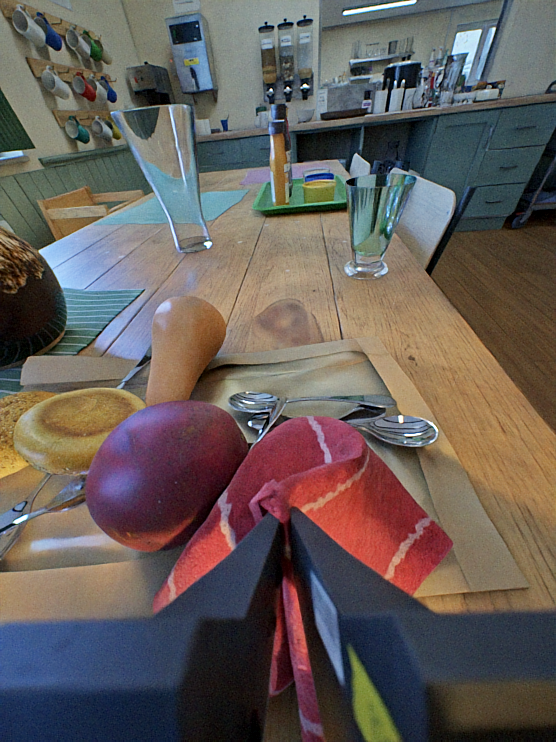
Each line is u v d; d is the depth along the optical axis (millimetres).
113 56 1902
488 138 1947
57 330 307
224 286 402
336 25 5208
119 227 726
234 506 113
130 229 700
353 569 55
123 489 109
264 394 222
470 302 1620
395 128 2372
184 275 446
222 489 123
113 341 321
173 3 1976
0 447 178
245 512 113
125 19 2036
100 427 167
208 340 224
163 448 113
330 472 106
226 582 52
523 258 1979
